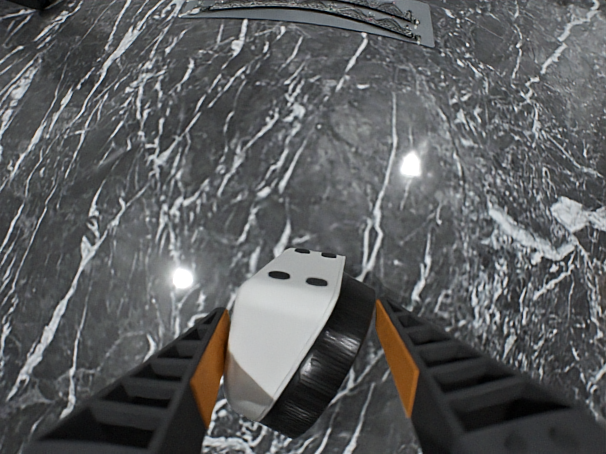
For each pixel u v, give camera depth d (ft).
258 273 0.380
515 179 0.818
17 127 0.794
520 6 0.980
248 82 0.838
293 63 0.856
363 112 0.832
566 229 0.796
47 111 0.808
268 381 0.338
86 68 0.842
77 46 0.861
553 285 0.761
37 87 0.825
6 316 0.681
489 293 0.750
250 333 0.334
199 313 0.717
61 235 0.735
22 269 0.709
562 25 0.972
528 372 0.710
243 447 0.656
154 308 0.713
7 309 0.685
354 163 0.802
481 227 0.784
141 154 0.787
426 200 0.791
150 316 0.709
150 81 0.833
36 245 0.725
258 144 0.802
